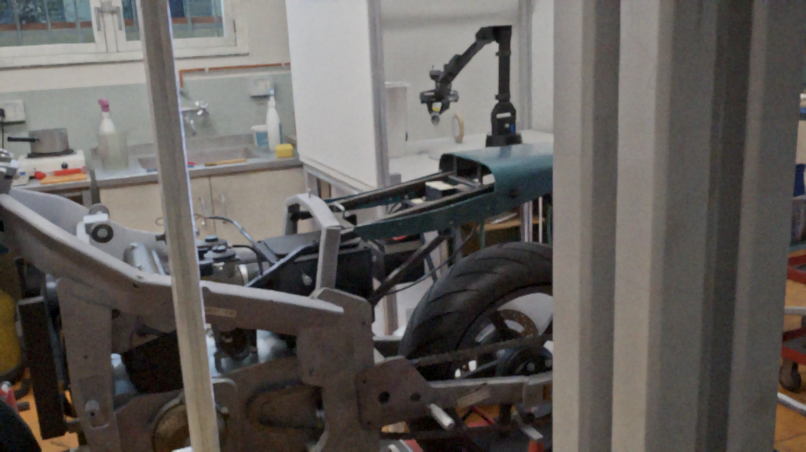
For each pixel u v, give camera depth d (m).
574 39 0.133
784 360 2.880
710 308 0.138
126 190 3.023
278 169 3.239
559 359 0.152
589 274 0.141
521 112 3.451
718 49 0.126
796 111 0.127
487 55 3.345
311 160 2.961
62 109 3.405
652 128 0.118
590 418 0.148
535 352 1.872
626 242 0.128
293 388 1.610
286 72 3.749
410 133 3.280
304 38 2.804
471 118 3.377
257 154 3.383
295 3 2.849
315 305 1.507
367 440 1.644
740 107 0.126
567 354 0.149
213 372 1.580
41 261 1.340
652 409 0.129
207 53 3.657
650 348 0.126
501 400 1.761
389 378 1.613
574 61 0.134
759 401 0.138
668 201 0.120
